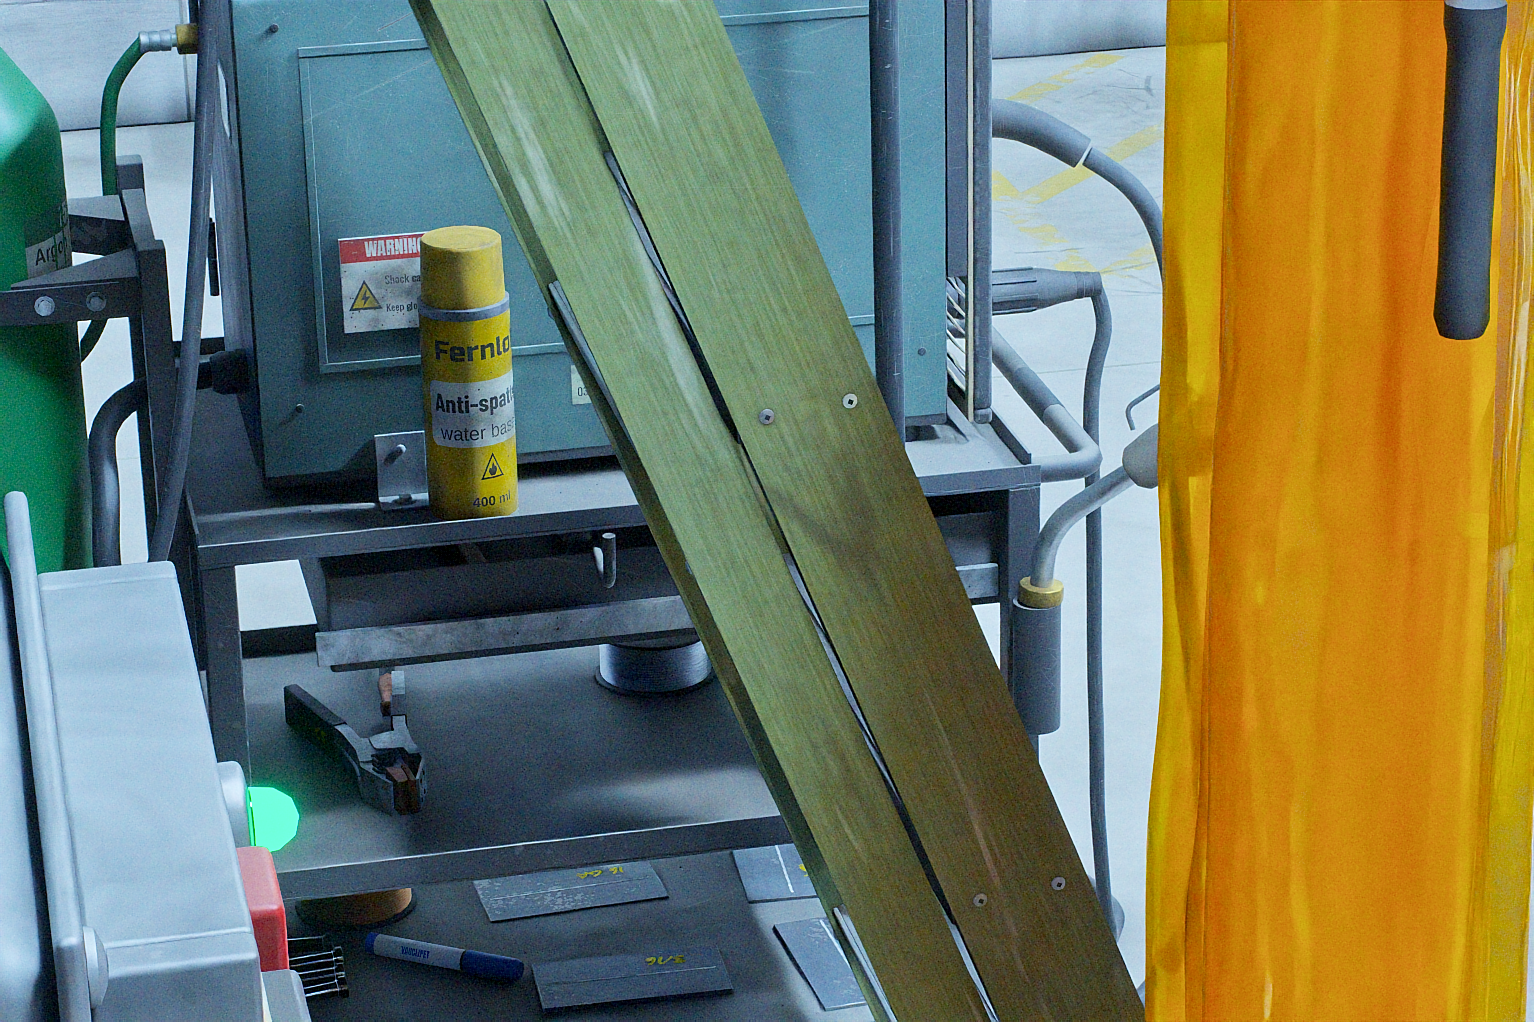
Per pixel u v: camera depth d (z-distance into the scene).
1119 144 5.850
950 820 2.193
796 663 2.151
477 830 2.954
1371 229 5.433
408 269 2.802
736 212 2.056
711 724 3.125
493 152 2.503
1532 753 3.834
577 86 2.506
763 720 2.158
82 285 2.788
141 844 0.357
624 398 2.083
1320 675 4.019
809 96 2.824
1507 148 5.789
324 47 2.733
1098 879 3.342
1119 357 4.954
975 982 2.711
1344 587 4.236
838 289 2.881
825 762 2.173
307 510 2.846
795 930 3.180
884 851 2.198
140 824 0.361
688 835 2.907
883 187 2.651
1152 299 5.167
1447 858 3.625
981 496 3.008
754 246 2.064
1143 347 4.988
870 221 2.868
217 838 0.358
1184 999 3.384
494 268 2.743
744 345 2.080
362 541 2.770
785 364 2.088
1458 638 4.100
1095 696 3.241
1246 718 3.924
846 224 2.865
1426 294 2.711
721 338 2.077
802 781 2.174
